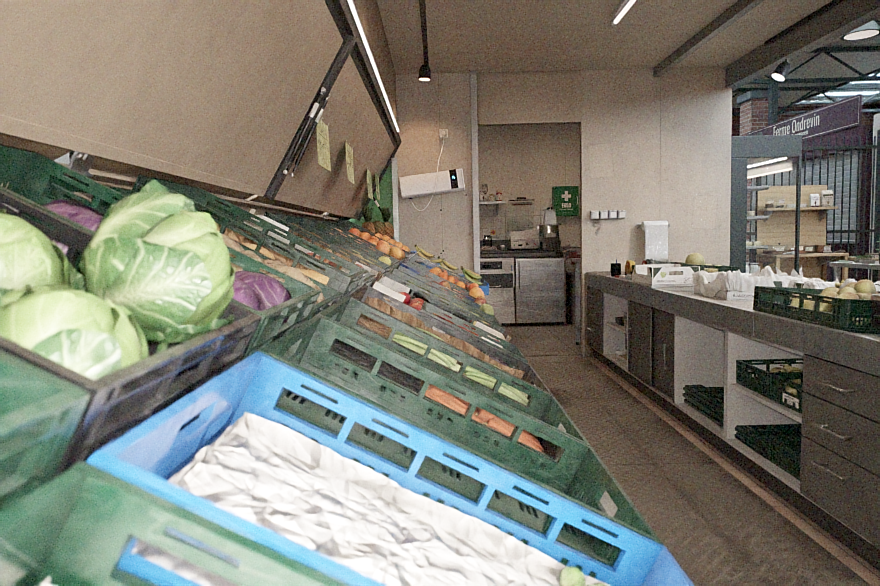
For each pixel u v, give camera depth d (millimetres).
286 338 941
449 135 5587
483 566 772
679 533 2316
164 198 665
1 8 918
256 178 2401
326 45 2377
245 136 2075
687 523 2394
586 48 4910
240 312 800
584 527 826
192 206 759
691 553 2169
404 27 4323
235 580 407
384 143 4874
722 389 3580
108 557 406
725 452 3110
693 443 3303
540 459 1233
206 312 701
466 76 5543
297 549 432
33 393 396
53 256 679
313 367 1216
